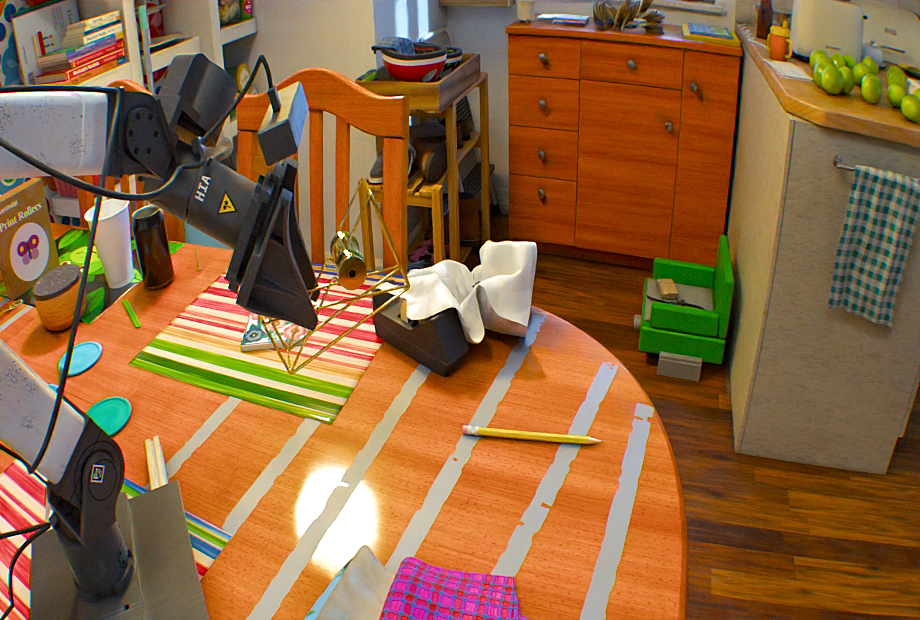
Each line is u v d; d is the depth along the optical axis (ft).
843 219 4.634
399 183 3.486
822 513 5.048
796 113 4.588
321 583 1.892
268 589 1.867
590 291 8.527
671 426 6.250
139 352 2.978
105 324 3.214
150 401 2.653
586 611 1.767
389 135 3.447
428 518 2.106
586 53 7.944
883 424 5.106
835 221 4.670
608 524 2.033
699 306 7.059
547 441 2.382
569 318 8.008
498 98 10.043
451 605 1.736
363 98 3.453
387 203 3.541
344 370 2.808
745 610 4.396
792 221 4.828
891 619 3.992
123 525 1.890
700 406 6.462
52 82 5.172
